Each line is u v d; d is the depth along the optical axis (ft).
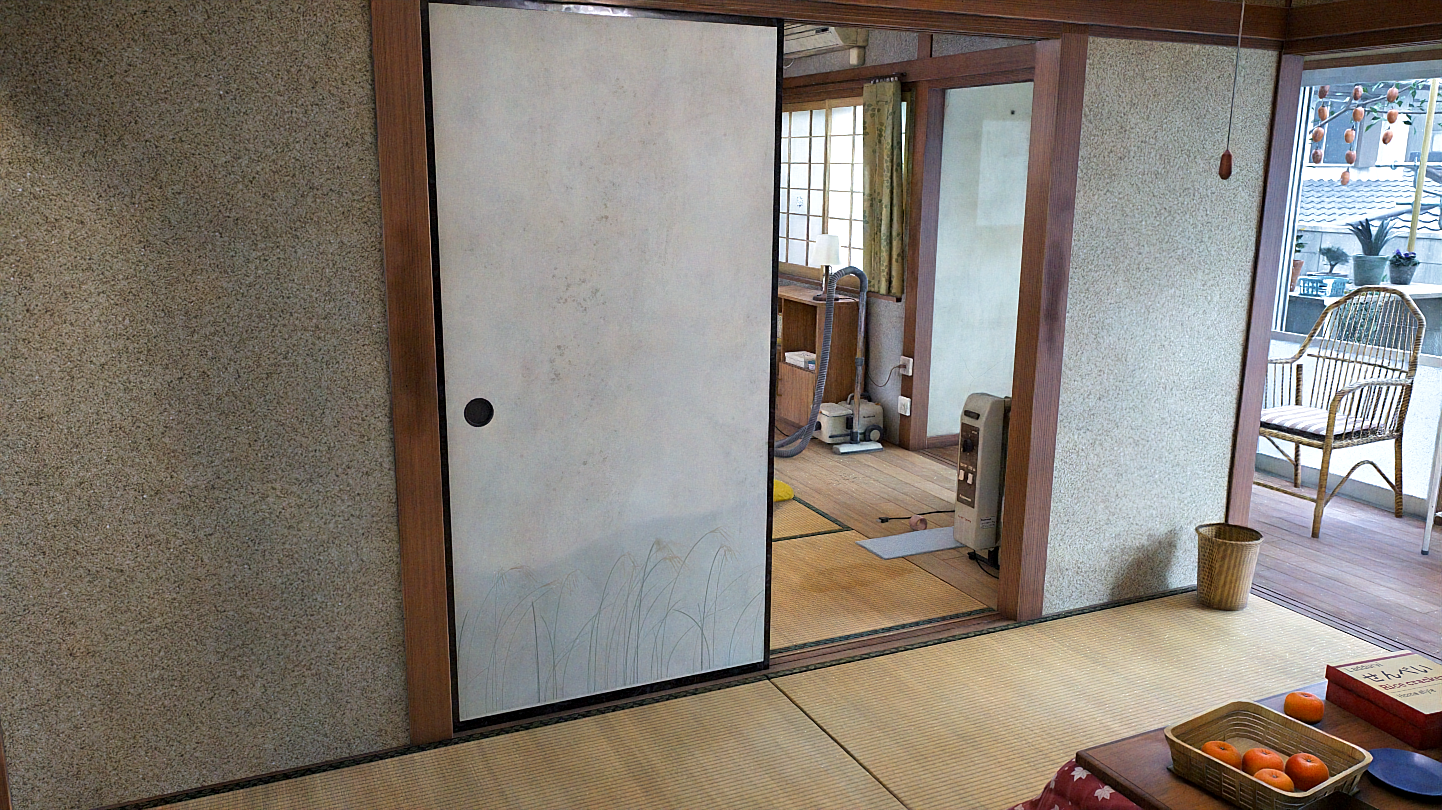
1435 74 13.872
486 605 8.670
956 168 16.970
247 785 7.998
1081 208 10.369
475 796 7.897
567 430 8.663
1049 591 11.197
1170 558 11.864
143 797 7.822
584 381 8.641
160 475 7.445
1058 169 10.109
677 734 8.789
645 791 7.985
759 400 9.346
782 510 14.525
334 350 7.761
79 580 7.364
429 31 7.634
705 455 9.232
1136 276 10.837
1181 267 11.070
